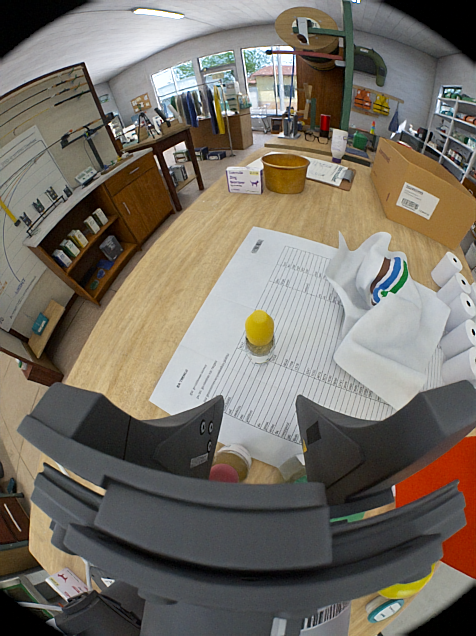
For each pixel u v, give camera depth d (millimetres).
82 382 240
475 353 127
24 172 585
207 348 242
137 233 1538
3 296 810
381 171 339
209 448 97
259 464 176
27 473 780
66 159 855
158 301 286
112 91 2703
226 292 276
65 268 1088
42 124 455
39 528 104
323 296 255
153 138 1187
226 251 315
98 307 1445
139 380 233
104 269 1512
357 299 245
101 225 1246
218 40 1290
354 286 252
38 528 103
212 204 393
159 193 1557
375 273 196
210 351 240
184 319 266
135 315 280
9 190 549
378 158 347
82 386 237
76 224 1257
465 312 156
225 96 3034
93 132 825
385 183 321
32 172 648
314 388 205
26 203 739
